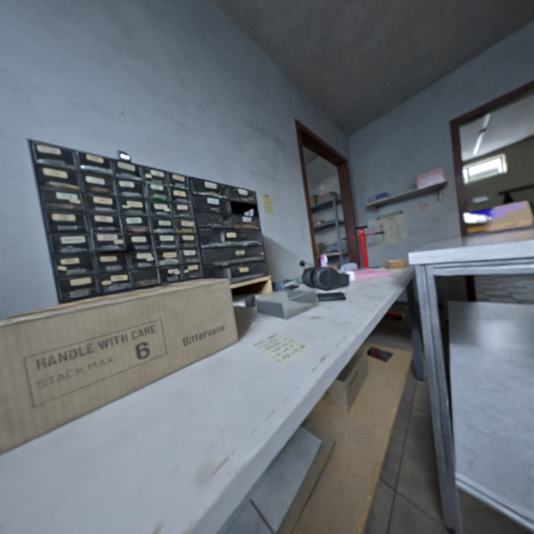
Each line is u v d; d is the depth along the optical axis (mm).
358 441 623
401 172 2178
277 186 1371
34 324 194
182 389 238
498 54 1568
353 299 540
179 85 891
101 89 678
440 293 2059
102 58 687
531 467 464
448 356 1246
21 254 523
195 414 193
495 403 647
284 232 1389
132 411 211
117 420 200
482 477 459
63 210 393
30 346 191
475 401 666
